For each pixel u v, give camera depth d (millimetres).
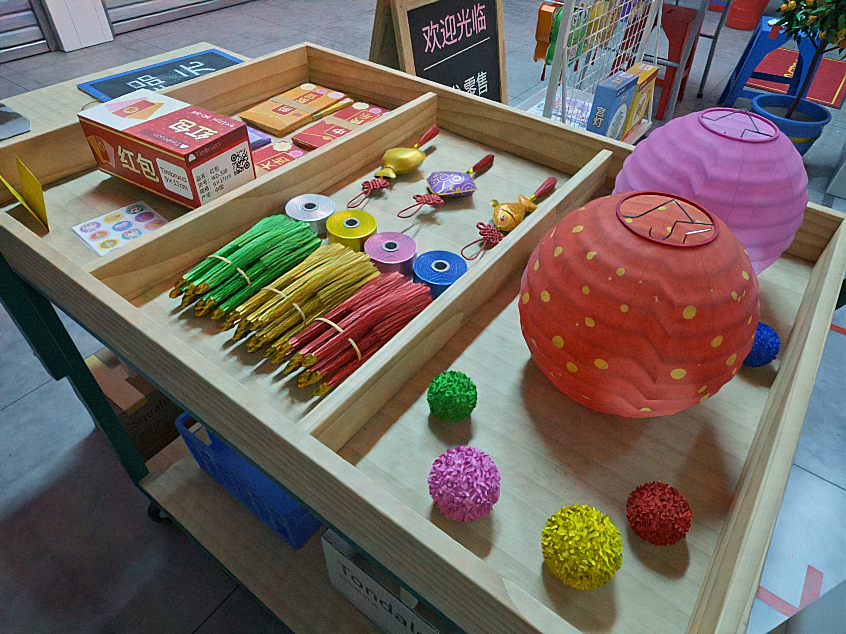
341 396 426
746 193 499
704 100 2993
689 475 449
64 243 641
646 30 2255
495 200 706
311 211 666
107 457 1287
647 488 401
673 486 442
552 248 434
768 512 358
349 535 414
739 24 3955
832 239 627
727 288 380
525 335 474
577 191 685
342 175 763
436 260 605
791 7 2104
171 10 3613
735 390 517
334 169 744
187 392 471
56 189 724
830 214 630
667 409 419
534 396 503
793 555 1178
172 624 1037
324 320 507
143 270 570
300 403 487
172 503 1060
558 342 418
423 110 853
